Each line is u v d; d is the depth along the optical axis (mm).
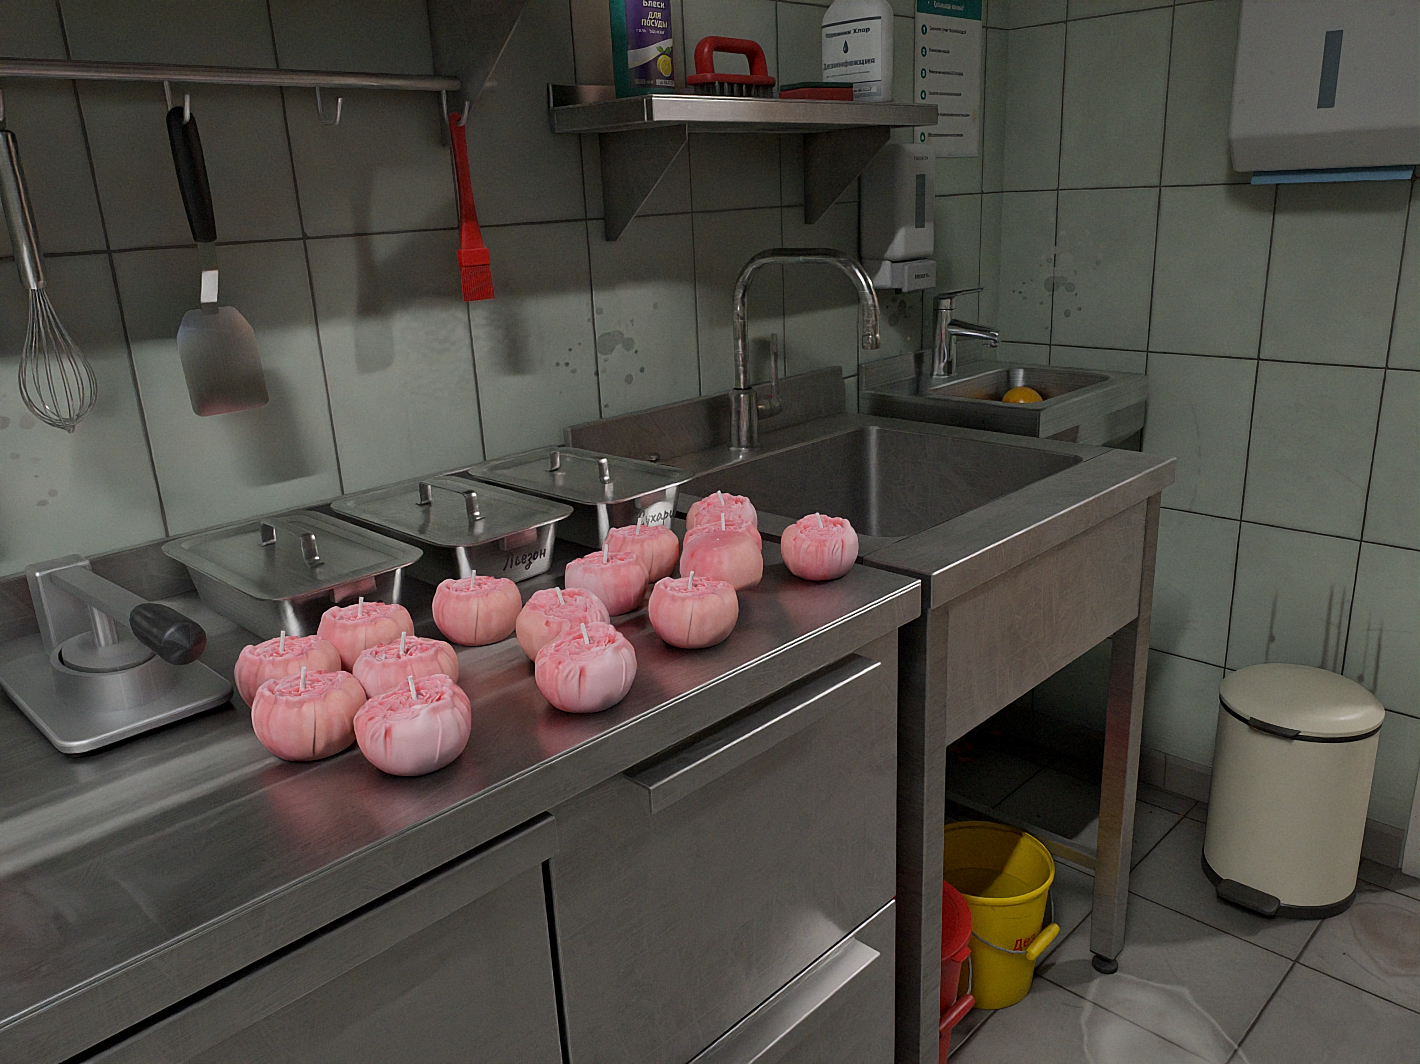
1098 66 1991
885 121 1560
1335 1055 1560
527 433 1455
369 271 1254
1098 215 2058
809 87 1545
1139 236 2014
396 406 1310
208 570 1000
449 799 725
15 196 932
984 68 2059
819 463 1713
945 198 2045
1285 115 1683
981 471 1650
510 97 1344
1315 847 1800
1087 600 1409
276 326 1189
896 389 1949
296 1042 692
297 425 1226
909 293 2018
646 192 1411
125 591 837
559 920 840
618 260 1512
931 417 1864
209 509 1173
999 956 1632
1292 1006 1654
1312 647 1976
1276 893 1844
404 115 1249
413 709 751
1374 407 1810
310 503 1234
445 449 1369
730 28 1582
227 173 1123
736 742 903
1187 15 1864
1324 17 1615
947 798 1888
